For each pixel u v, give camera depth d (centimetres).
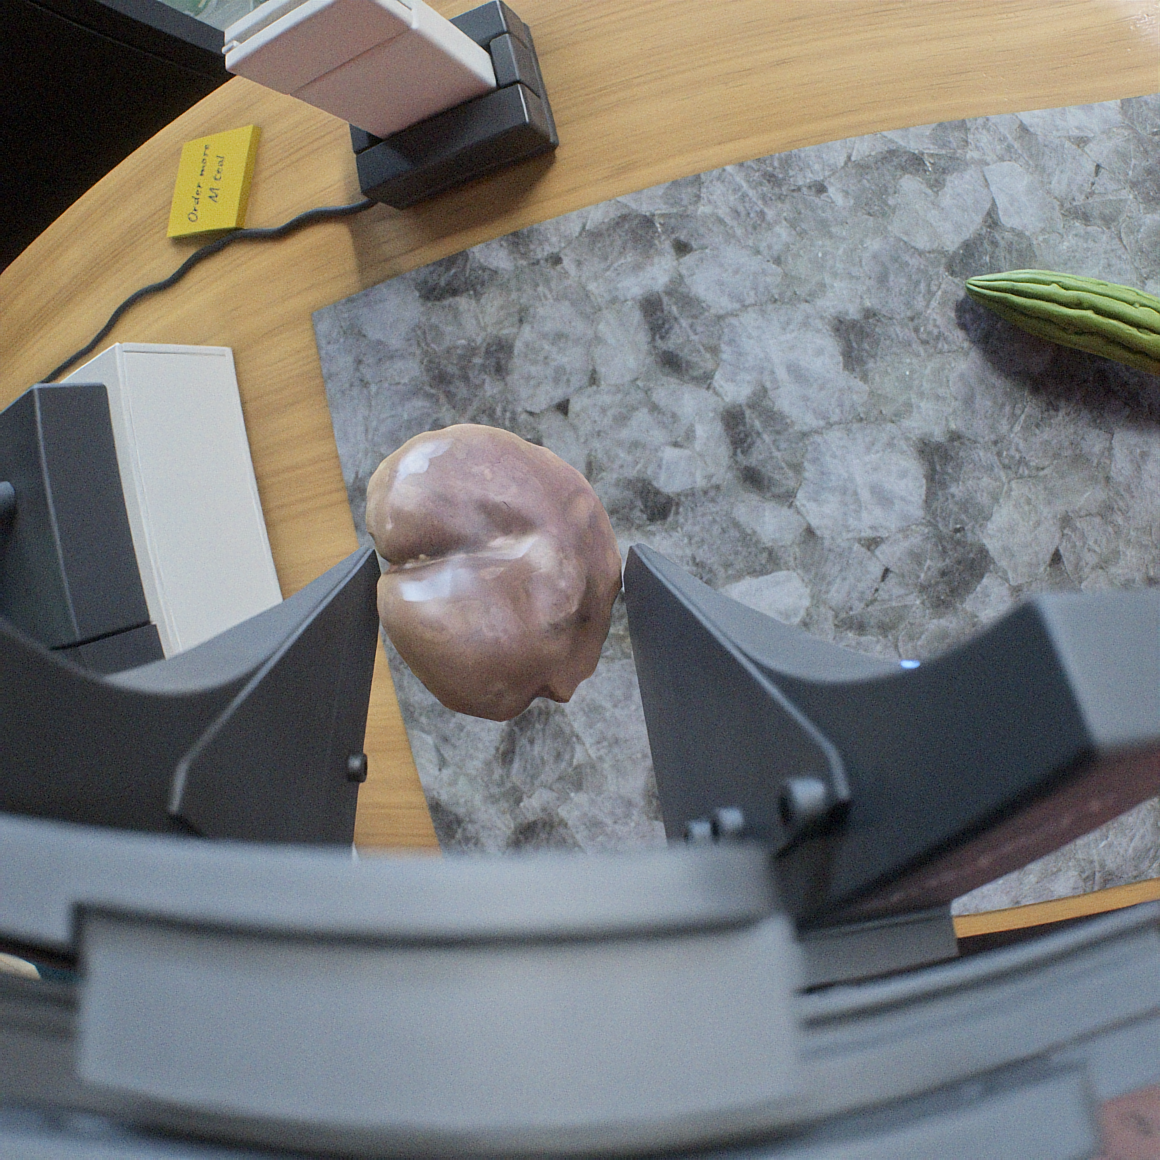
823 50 31.7
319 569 47.7
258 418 47.5
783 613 37.6
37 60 65.8
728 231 35.2
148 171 48.3
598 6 35.1
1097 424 30.5
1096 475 30.9
